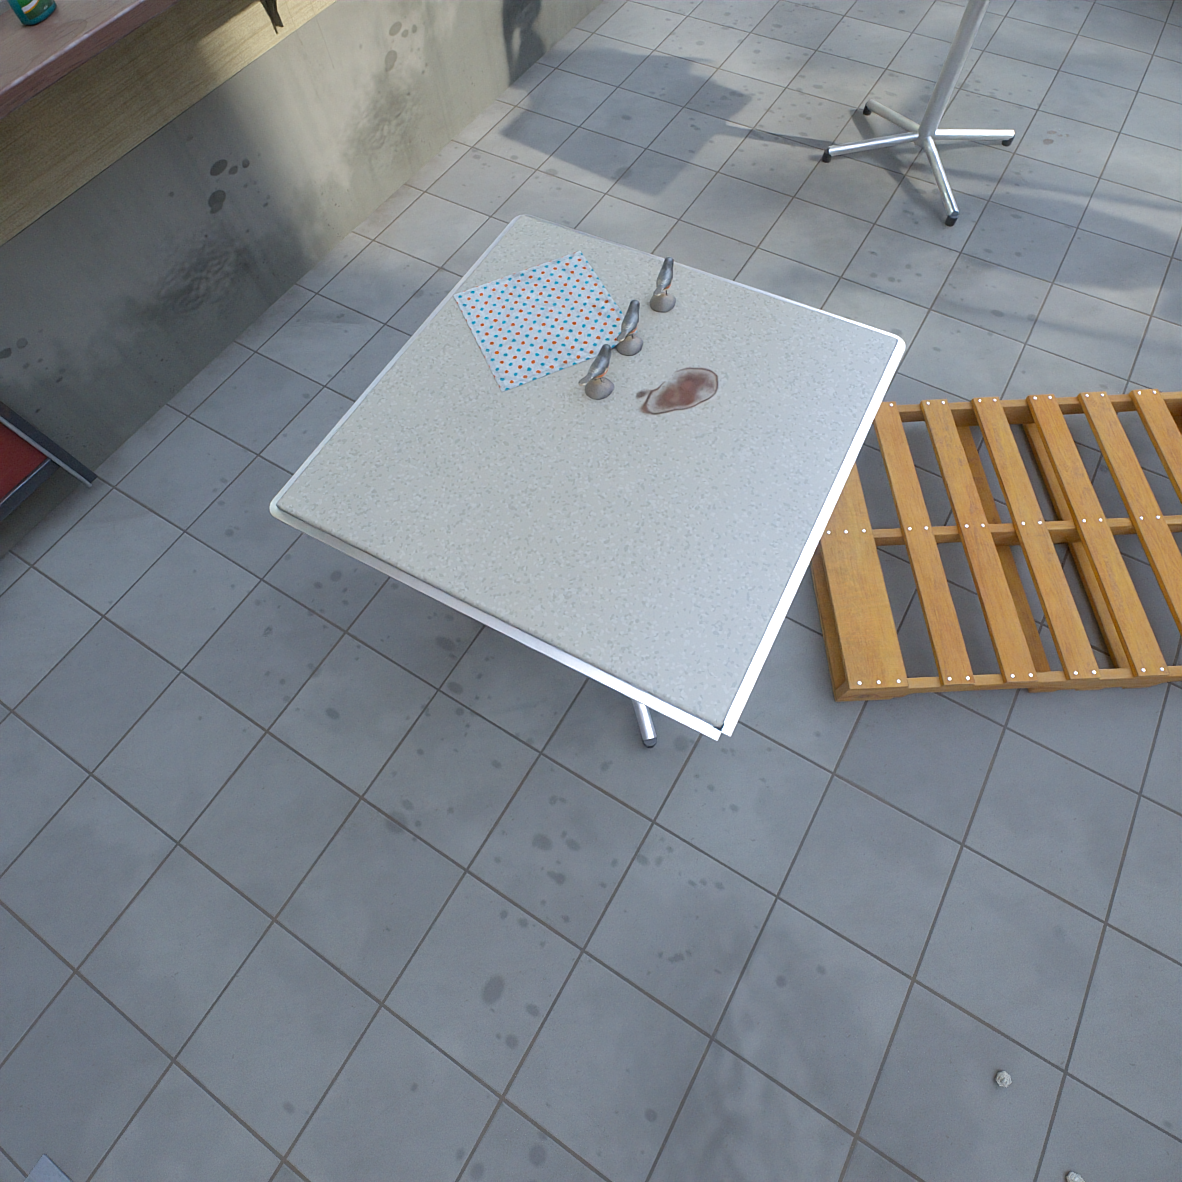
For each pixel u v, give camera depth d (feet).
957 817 4.543
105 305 5.509
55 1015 4.237
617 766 4.781
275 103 5.949
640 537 2.832
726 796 4.664
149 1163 3.892
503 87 8.346
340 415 6.248
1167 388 6.019
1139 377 6.084
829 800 4.625
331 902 4.465
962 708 4.859
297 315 6.835
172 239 5.729
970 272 6.731
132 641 5.340
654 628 2.655
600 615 2.687
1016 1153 3.765
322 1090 4.017
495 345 3.324
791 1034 4.051
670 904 4.385
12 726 5.073
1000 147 7.552
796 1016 4.089
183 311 6.116
